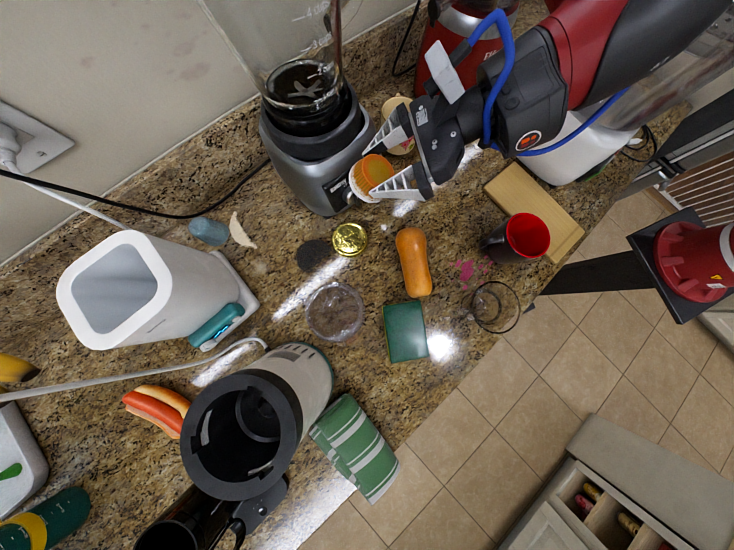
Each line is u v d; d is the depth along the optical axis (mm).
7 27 159
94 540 283
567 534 851
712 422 1222
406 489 1082
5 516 275
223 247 384
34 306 309
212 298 277
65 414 315
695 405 1239
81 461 303
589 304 1341
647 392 1243
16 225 245
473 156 451
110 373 331
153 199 325
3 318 290
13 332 313
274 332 359
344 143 278
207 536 218
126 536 287
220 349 349
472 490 1094
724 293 430
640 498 809
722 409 1241
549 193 443
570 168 381
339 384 348
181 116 287
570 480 1019
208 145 326
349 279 384
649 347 1302
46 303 319
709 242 387
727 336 1216
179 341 348
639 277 518
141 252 223
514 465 1129
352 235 387
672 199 1469
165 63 238
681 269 424
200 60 258
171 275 220
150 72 235
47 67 185
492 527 1061
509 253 338
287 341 358
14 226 245
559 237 410
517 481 1112
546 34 155
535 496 1100
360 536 1026
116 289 254
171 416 295
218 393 195
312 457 323
